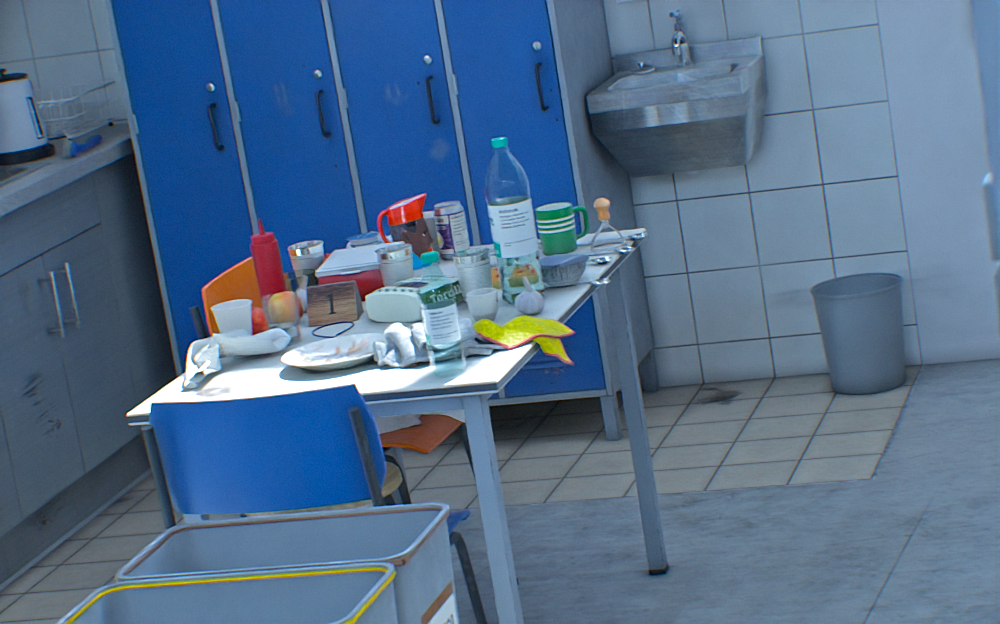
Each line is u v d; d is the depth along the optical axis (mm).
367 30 6848
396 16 6817
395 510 4396
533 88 6766
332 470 4526
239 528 4482
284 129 6976
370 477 4490
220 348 5059
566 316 5072
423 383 4680
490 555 4754
